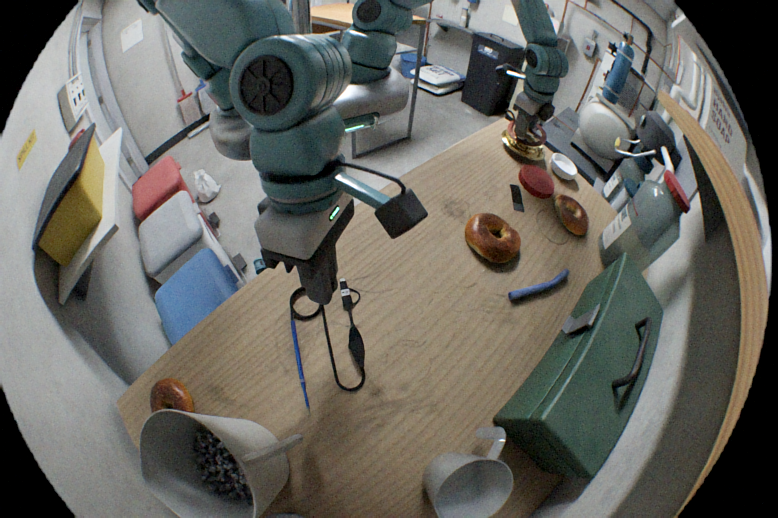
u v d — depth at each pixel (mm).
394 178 175
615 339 249
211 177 1750
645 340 206
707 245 179
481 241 431
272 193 189
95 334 350
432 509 256
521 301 413
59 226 210
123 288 628
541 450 241
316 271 225
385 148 1899
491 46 1640
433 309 405
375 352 372
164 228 862
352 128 569
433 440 312
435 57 2513
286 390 339
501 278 432
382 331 387
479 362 367
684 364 152
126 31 596
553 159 559
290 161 171
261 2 105
